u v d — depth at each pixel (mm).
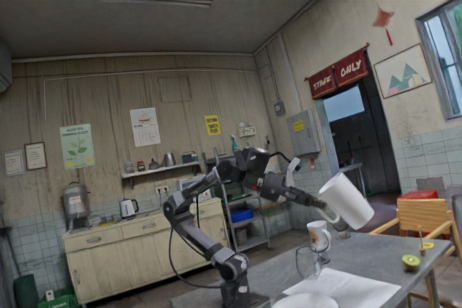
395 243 914
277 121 4016
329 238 1007
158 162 3289
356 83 5088
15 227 2425
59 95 2828
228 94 3913
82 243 2338
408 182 2305
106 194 2941
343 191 605
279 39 3581
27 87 2662
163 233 2761
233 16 3037
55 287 2513
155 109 3368
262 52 4036
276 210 4003
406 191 2335
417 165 2200
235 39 3654
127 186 3069
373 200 4600
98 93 3052
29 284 2238
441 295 1435
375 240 1006
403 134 2283
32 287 2258
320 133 3267
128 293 2670
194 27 3105
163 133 3373
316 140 3270
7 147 2493
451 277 1582
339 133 5736
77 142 2862
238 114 3941
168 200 848
